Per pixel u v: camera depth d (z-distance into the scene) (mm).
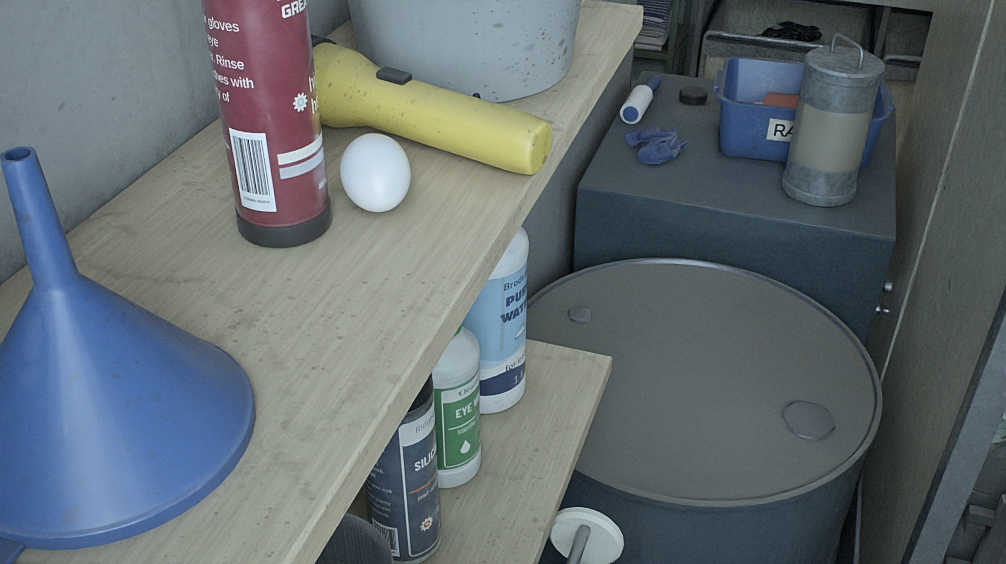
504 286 935
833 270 1685
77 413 365
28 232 350
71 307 367
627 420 1380
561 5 674
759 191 1744
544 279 1790
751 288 1647
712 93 2092
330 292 506
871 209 1695
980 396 982
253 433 420
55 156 536
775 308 1600
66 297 367
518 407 1037
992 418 992
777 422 1377
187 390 394
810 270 1700
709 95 2083
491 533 897
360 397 439
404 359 461
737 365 1480
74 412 365
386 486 807
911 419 1345
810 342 1527
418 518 835
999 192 1069
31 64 506
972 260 1145
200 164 620
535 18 663
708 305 1606
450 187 597
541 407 1038
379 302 499
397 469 794
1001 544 1425
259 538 372
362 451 415
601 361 1101
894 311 1705
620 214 1762
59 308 365
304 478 398
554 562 1456
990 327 970
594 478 1282
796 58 3194
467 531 898
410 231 555
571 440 997
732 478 1288
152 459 376
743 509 1248
